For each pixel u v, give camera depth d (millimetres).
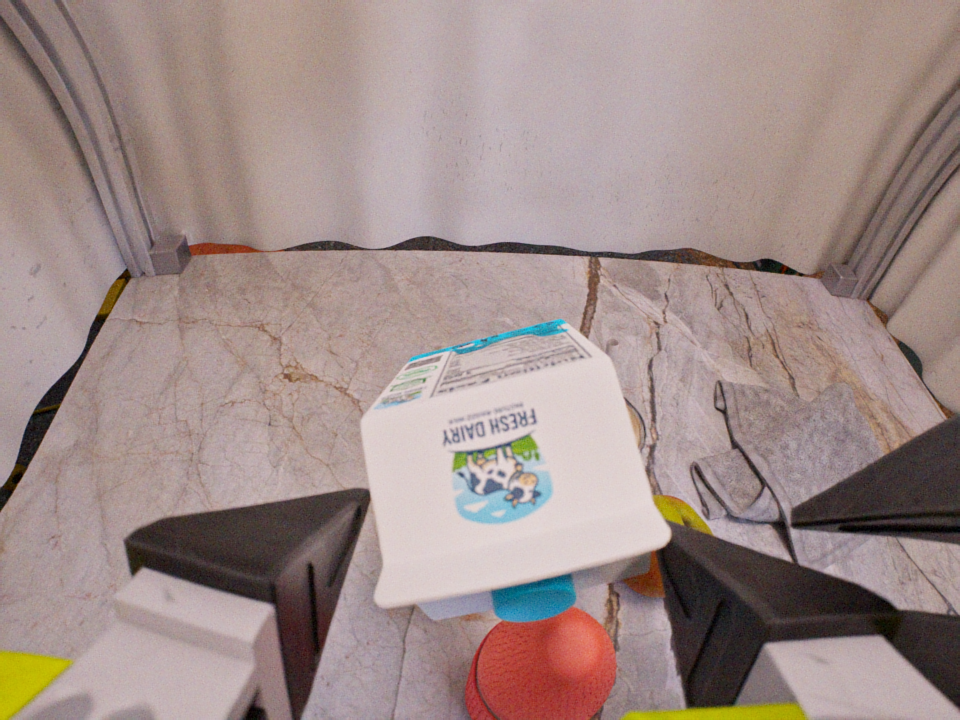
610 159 543
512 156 550
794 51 439
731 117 522
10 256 350
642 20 420
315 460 410
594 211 596
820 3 399
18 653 58
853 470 406
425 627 329
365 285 561
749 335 562
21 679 55
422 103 501
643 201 588
